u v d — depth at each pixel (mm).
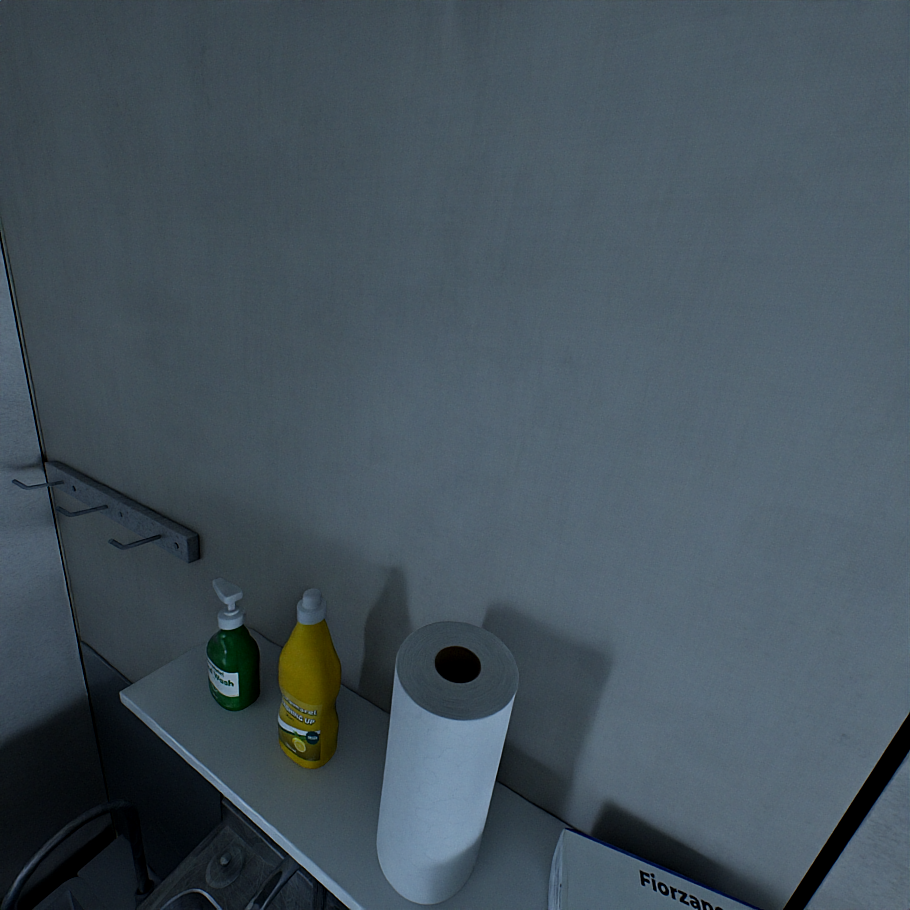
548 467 360
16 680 931
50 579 940
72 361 726
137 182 535
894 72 221
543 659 406
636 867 353
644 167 281
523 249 330
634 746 380
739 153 257
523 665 418
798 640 300
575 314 322
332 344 443
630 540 341
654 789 380
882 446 256
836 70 230
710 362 288
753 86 247
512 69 305
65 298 689
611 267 303
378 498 460
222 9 414
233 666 479
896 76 221
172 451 638
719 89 255
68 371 741
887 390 249
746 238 264
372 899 354
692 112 263
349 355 435
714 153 262
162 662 828
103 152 555
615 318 310
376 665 524
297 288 448
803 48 234
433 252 366
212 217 485
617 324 310
